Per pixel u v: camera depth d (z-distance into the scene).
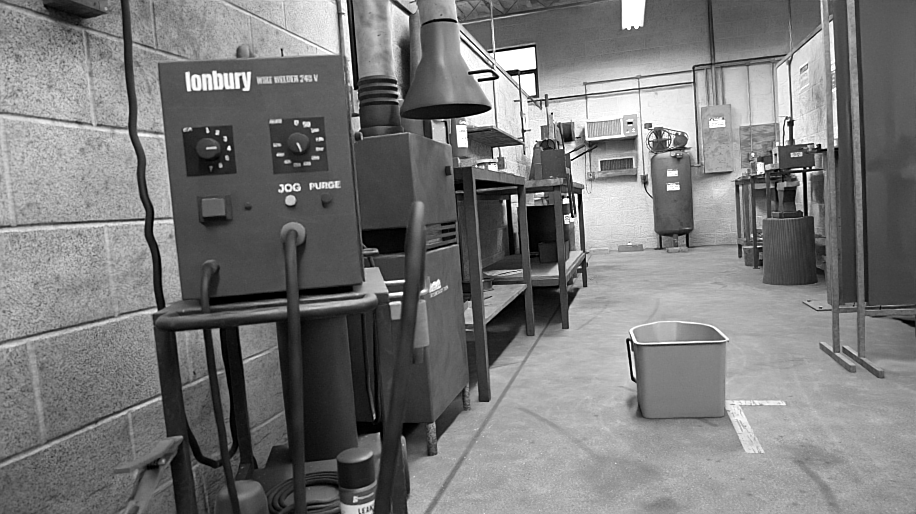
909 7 2.239
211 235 0.931
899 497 1.365
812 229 4.458
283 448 1.638
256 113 0.931
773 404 2.038
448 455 1.834
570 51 8.660
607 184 8.696
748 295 4.181
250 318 0.851
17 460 1.047
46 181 1.132
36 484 1.078
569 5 7.829
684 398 1.973
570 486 1.570
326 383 1.482
